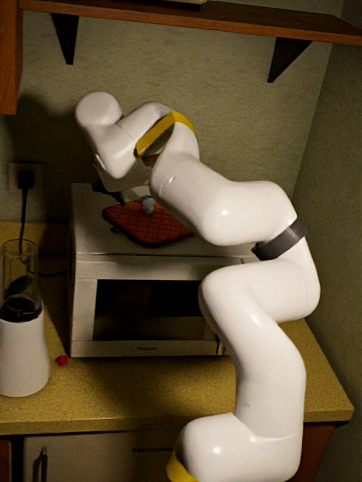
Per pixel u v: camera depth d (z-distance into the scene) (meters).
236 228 0.760
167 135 0.960
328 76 1.528
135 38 1.421
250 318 0.688
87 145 1.543
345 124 1.436
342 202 1.440
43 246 1.657
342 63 1.458
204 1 1.244
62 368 1.304
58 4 1.128
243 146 1.621
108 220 1.339
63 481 1.324
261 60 1.502
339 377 1.434
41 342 1.204
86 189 1.455
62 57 1.415
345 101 1.438
